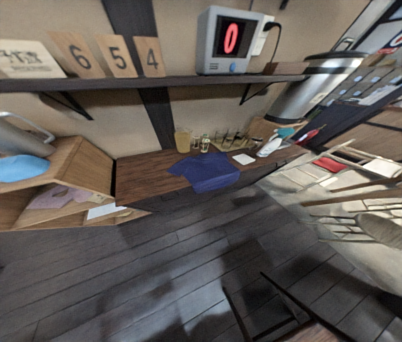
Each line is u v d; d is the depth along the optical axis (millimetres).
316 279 748
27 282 743
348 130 1571
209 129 652
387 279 747
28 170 246
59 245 899
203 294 700
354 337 585
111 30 250
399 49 1826
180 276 762
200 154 611
